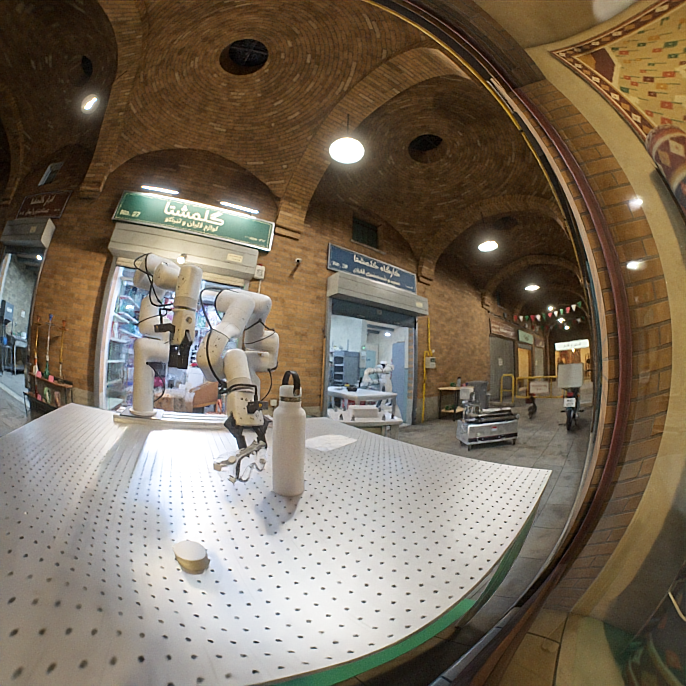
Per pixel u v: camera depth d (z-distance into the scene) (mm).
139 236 2282
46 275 1594
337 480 549
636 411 250
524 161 2791
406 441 3583
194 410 3995
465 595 137
